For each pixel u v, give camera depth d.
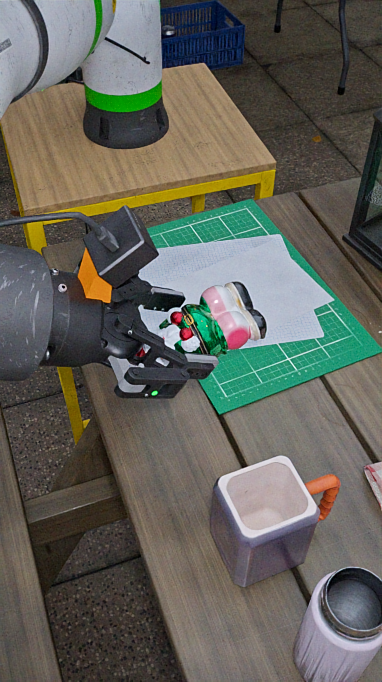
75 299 0.495
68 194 1.083
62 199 1.074
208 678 0.612
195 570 0.680
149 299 0.609
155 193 1.117
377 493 0.730
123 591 1.414
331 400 0.824
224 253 0.997
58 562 1.300
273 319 0.907
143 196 1.114
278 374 0.845
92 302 0.504
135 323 0.542
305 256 1.000
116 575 1.437
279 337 0.886
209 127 1.219
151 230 1.032
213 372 0.847
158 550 0.694
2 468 1.100
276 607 0.655
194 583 0.671
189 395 0.827
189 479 0.749
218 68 2.950
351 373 0.852
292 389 0.835
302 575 0.678
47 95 1.294
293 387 0.837
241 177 1.150
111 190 1.091
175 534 0.706
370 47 3.100
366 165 0.920
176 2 3.428
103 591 1.414
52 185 1.099
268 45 3.105
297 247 1.013
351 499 0.734
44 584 1.348
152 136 1.174
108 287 0.500
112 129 1.152
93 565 1.452
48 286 0.469
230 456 0.769
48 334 0.468
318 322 0.904
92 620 1.374
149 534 0.705
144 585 1.423
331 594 0.588
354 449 0.777
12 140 1.188
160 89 1.152
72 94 1.297
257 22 3.271
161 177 1.115
